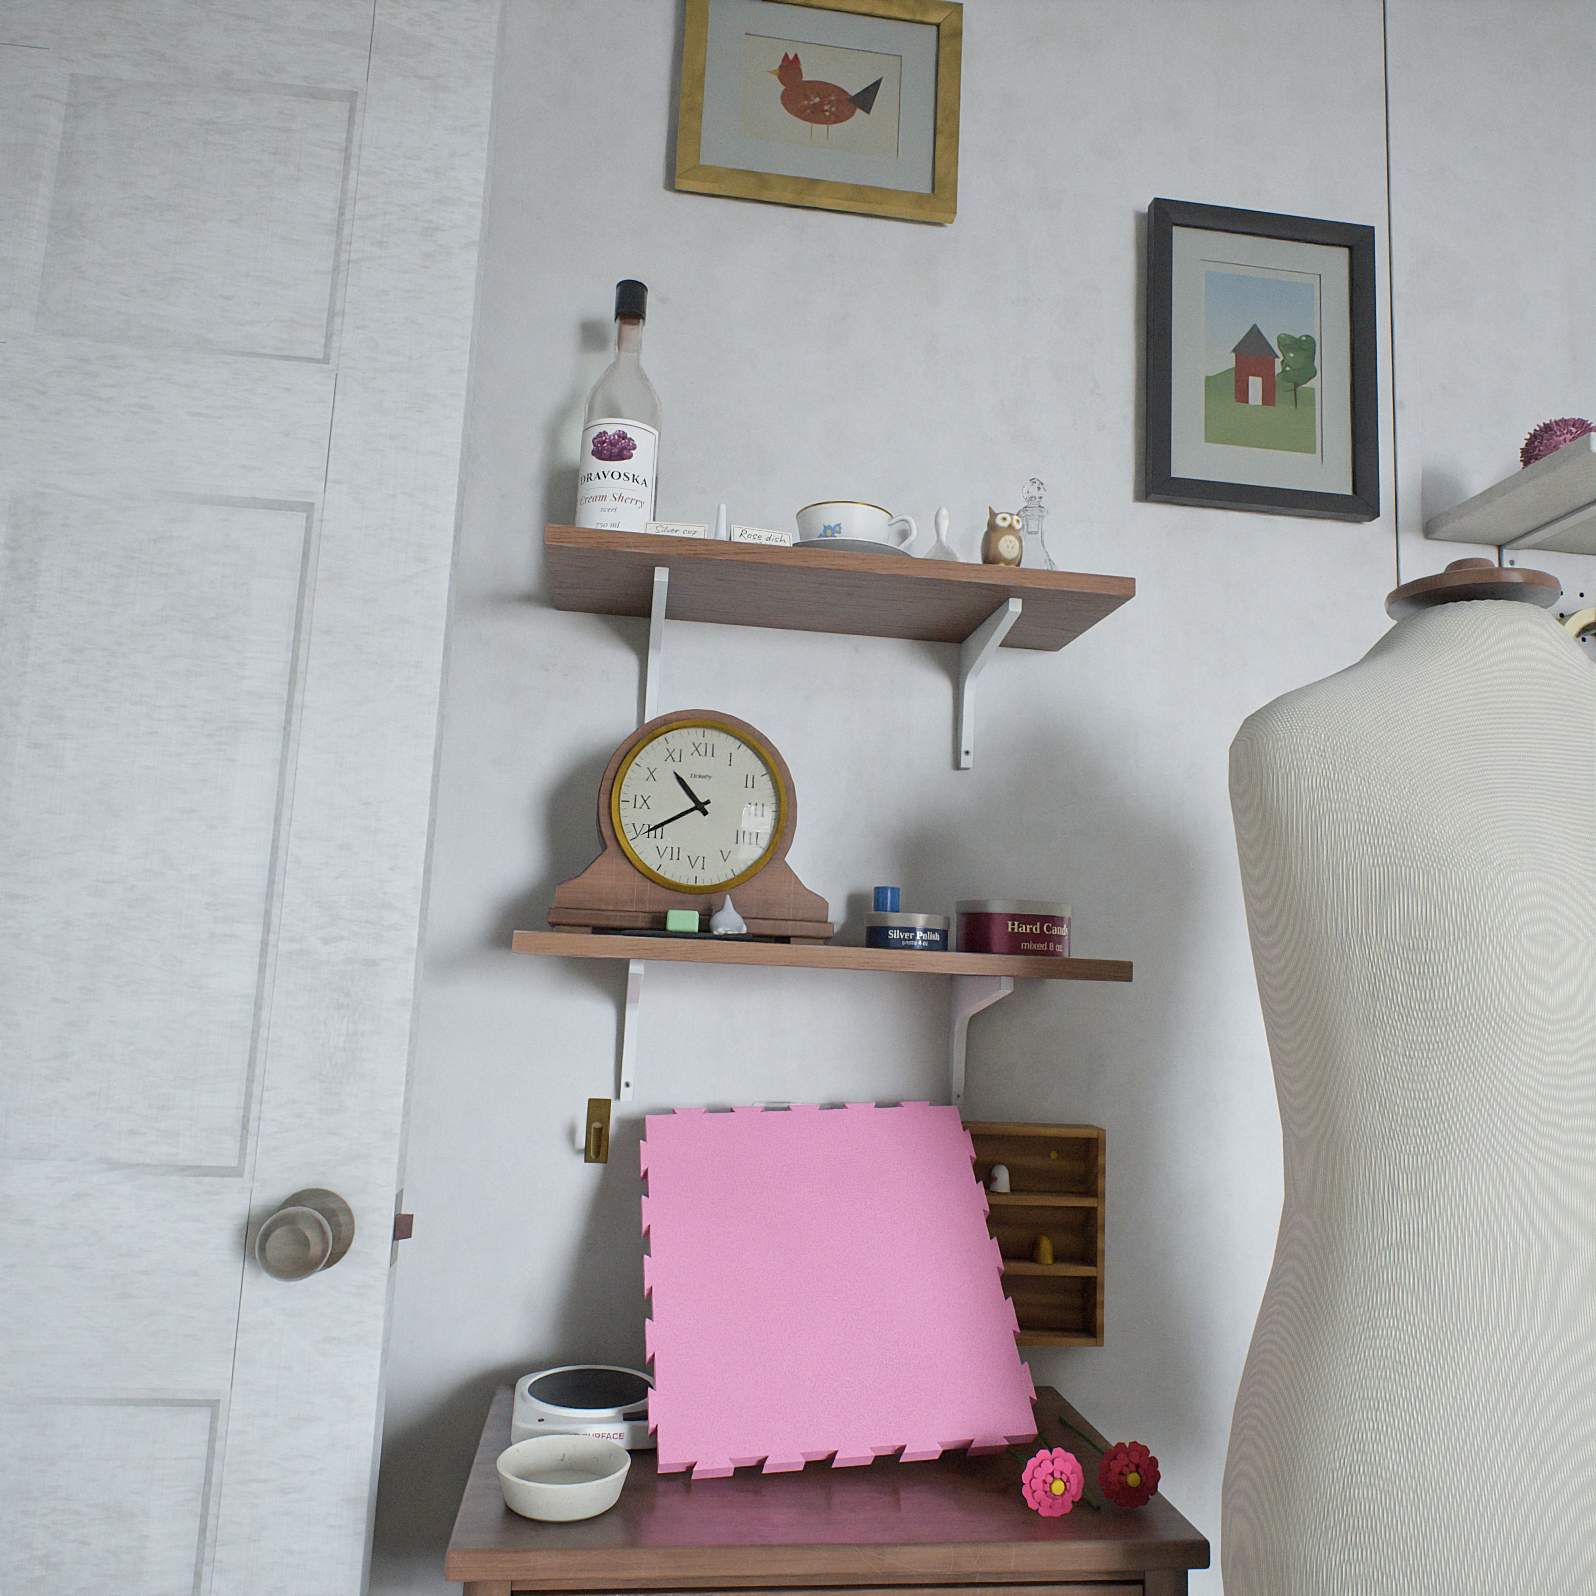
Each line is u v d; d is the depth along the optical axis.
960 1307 1.014
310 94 1.090
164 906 0.982
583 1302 1.135
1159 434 1.302
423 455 1.050
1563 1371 0.694
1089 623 1.176
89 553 1.014
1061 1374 1.185
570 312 1.261
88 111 1.067
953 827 1.243
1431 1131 0.725
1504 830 0.728
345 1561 0.929
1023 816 1.254
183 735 1.001
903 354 1.304
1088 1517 0.877
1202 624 1.309
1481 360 1.400
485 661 1.201
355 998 0.985
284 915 0.988
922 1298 1.016
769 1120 1.120
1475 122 1.442
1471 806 0.738
